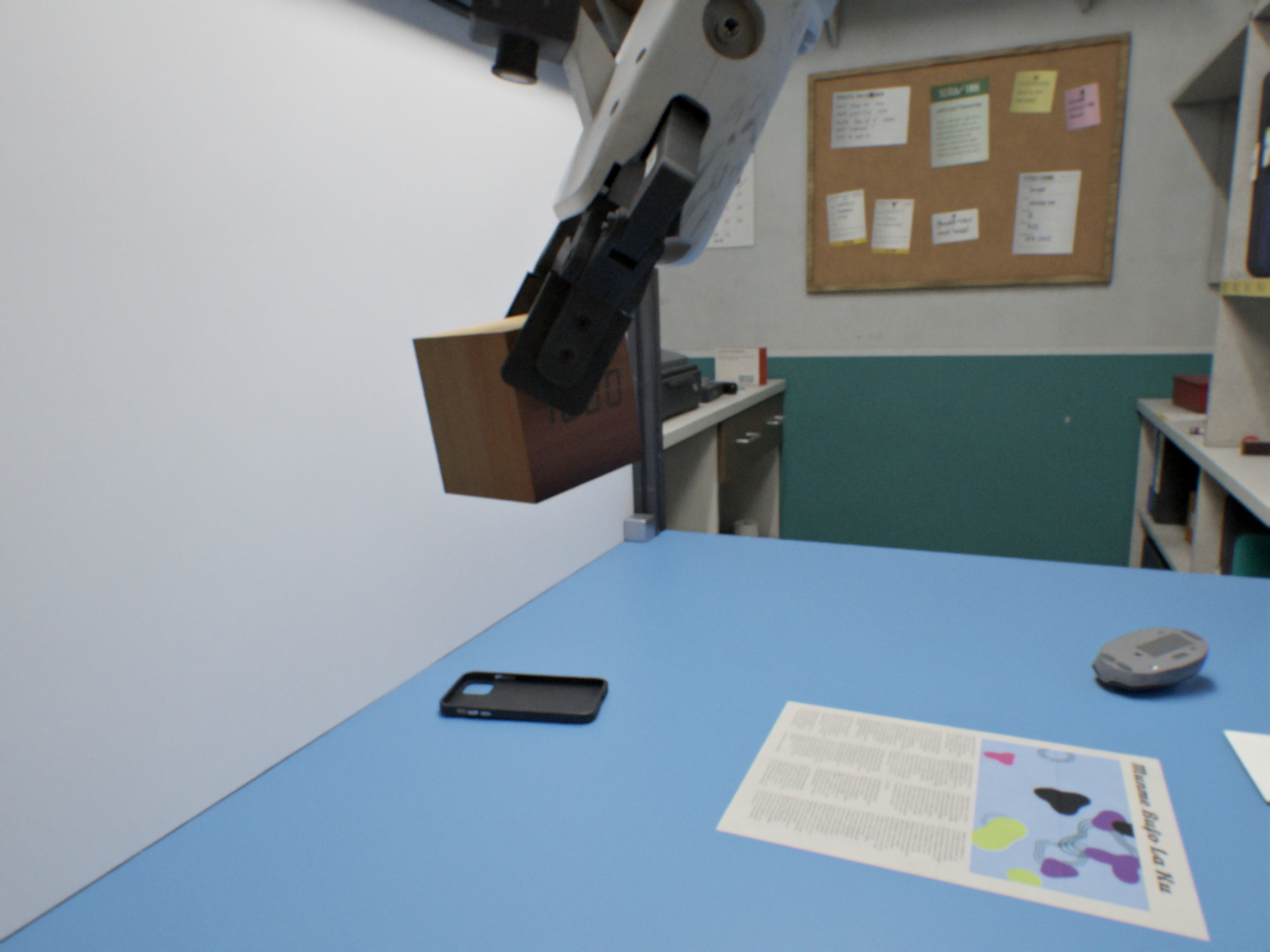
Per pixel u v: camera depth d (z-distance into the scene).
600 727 0.761
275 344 0.693
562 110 1.093
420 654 0.888
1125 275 2.284
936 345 2.500
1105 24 2.184
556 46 0.303
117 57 0.560
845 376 2.617
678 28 0.273
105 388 0.565
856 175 2.473
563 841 0.602
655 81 0.274
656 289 1.304
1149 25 2.151
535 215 1.047
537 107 1.038
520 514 1.054
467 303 0.929
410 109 0.827
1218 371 1.601
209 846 0.611
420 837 0.613
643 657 0.905
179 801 0.634
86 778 0.568
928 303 2.484
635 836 0.605
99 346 0.560
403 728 0.772
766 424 2.499
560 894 0.549
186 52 0.606
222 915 0.540
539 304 0.287
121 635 0.585
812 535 2.763
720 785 0.664
